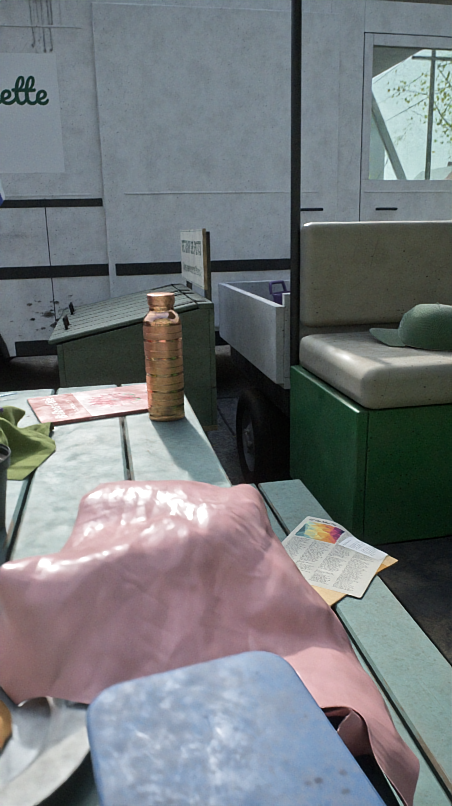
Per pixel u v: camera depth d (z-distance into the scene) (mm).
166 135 3509
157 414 1205
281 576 579
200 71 3454
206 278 2056
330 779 331
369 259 1890
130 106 3432
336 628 574
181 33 3383
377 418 1468
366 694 474
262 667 419
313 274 1869
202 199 3642
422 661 961
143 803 319
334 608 1115
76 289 3680
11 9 3230
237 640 533
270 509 1516
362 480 1505
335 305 1907
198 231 2092
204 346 1993
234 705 386
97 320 2098
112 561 527
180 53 3409
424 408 1486
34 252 3578
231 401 4117
